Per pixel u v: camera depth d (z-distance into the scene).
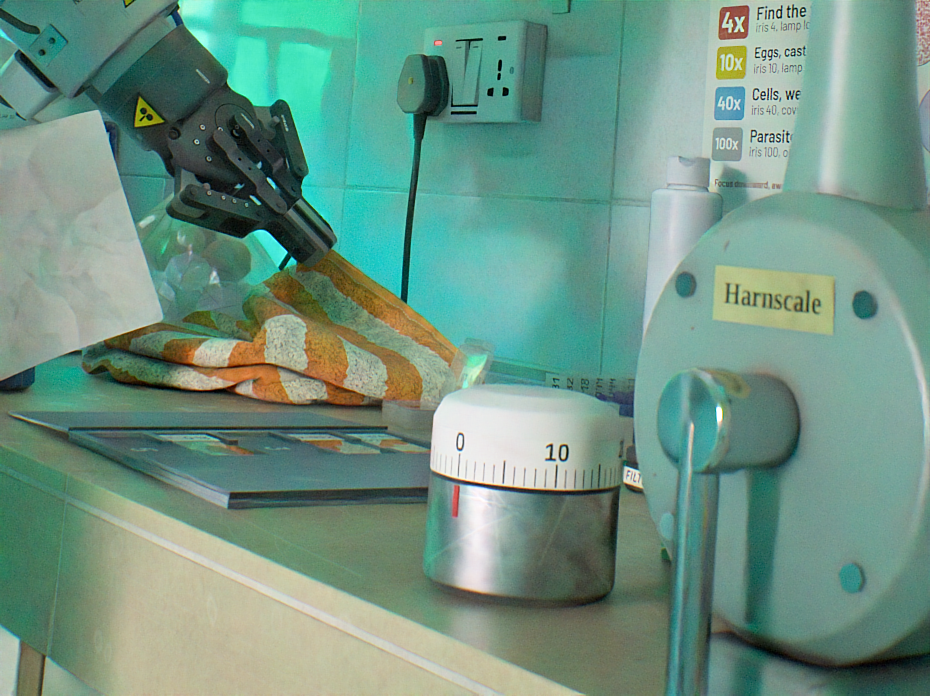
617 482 0.544
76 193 0.977
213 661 0.585
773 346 0.368
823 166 0.376
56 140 0.980
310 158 1.734
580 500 0.529
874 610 0.339
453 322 1.493
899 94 0.378
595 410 0.542
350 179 1.665
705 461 0.348
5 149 0.971
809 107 0.383
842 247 0.356
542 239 1.407
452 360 1.046
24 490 0.739
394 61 1.628
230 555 0.585
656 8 1.329
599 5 1.387
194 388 1.025
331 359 0.994
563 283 1.377
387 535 0.621
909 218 0.366
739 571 0.368
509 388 0.561
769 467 0.361
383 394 1.001
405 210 1.579
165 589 0.621
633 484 0.771
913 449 0.334
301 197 1.128
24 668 0.837
